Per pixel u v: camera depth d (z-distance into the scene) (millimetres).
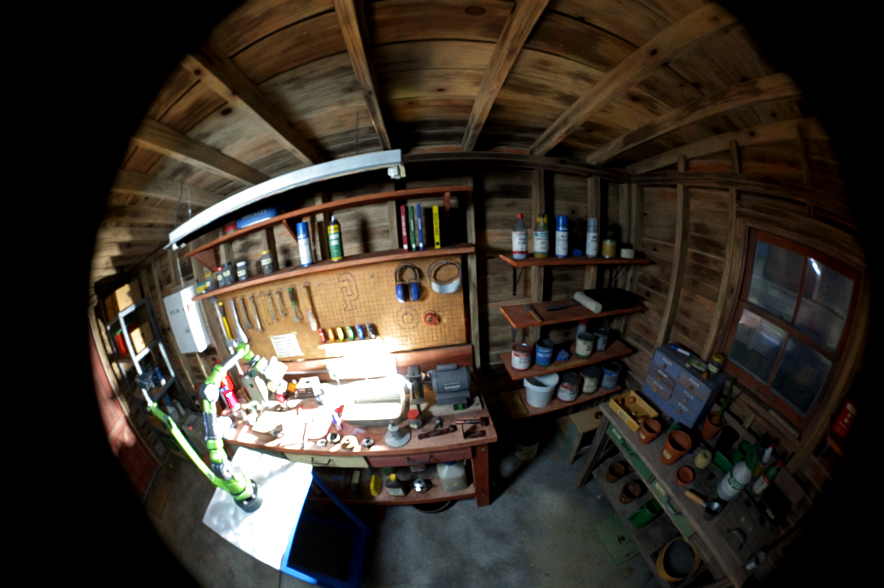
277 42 165
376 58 408
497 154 1133
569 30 321
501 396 1671
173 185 358
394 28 299
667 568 534
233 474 452
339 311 1238
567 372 1626
